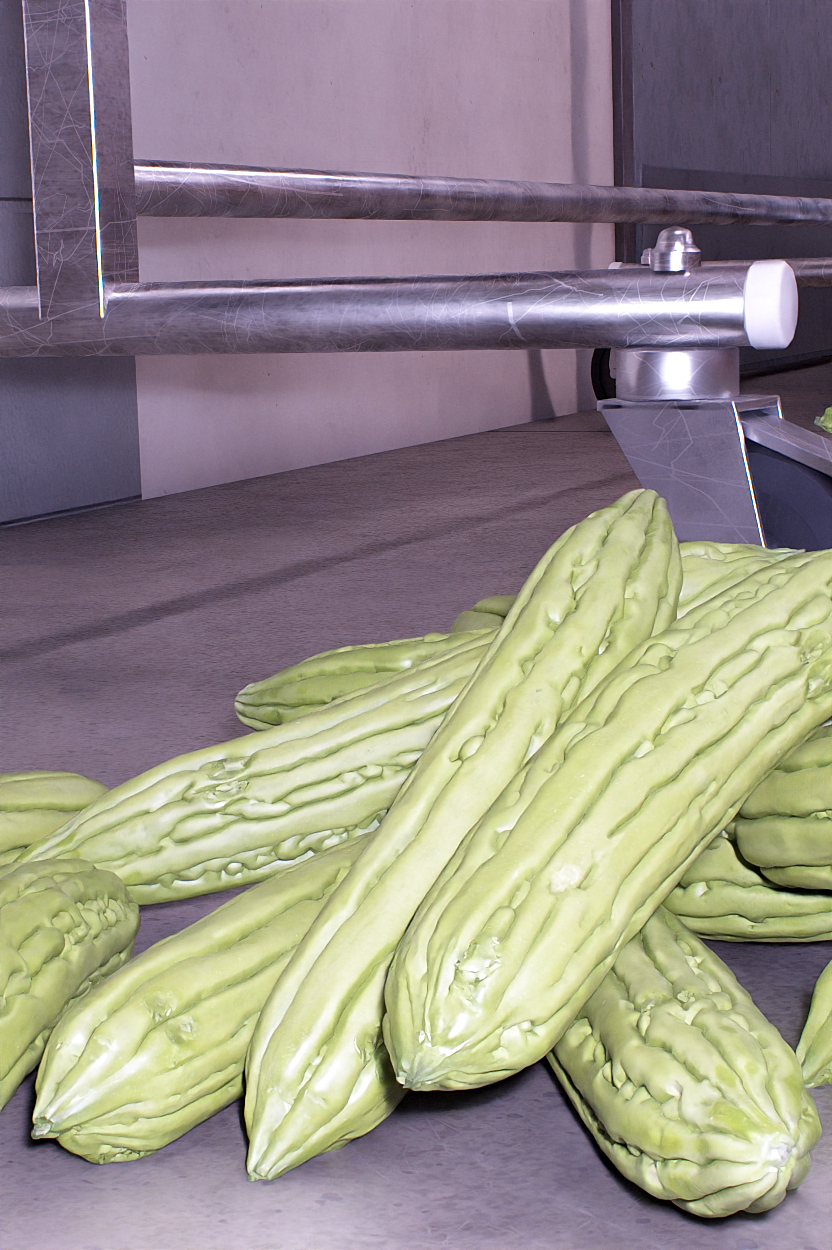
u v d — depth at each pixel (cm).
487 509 154.9
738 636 46.0
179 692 90.6
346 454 199.5
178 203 94.8
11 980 43.9
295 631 105.0
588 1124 41.6
